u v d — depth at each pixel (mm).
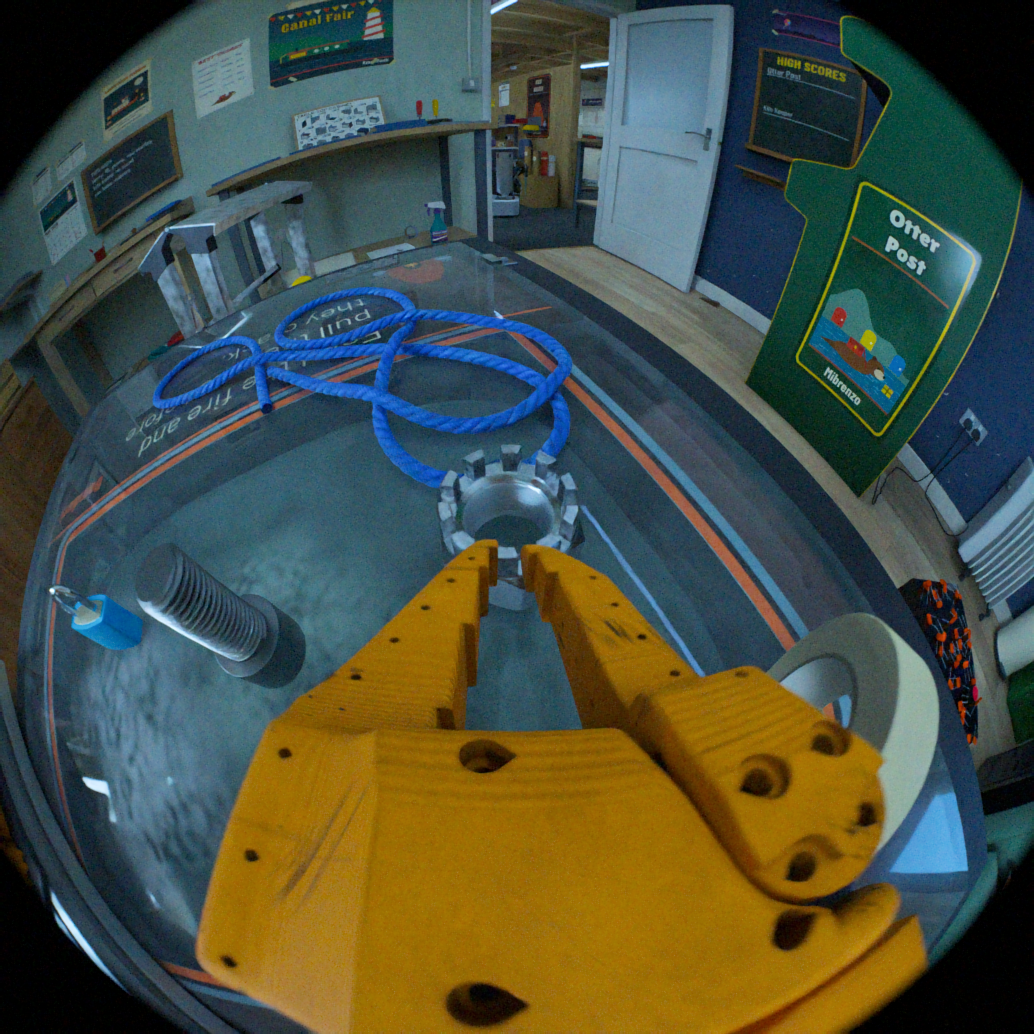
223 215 390
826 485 1018
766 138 842
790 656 91
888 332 642
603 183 1873
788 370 1087
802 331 952
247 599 107
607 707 50
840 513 161
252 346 234
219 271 462
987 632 613
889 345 660
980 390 582
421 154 1300
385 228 1588
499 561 105
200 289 1213
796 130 671
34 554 131
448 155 1318
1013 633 453
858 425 896
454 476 120
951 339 432
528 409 173
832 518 159
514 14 1024
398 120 1070
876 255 537
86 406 925
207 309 1322
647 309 1639
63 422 970
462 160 1419
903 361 635
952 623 378
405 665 50
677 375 221
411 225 1644
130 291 942
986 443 626
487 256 330
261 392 193
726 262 1601
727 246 1528
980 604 692
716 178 1280
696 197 1349
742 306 1666
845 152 553
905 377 651
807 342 955
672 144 1216
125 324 1044
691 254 1622
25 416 463
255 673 94
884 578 137
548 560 84
